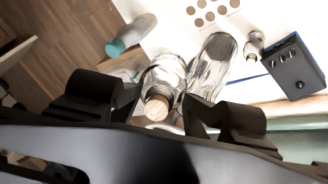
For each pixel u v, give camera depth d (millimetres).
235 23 402
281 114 509
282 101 468
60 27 1783
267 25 376
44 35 1973
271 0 342
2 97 3763
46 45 2083
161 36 501
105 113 74
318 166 70
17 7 1839
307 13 329
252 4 361
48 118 59
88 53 1876
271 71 393
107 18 1494
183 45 494
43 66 2435
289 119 488
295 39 340
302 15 335
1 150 3564
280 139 586
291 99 416
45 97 3112
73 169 62
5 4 1887
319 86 367
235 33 417
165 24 473
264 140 78
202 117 111
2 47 2117
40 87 2931
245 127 84
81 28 1681
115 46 379
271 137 609
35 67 2554
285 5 337
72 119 62
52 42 1998
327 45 348
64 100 70
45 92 2972
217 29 428
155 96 130
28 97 3510
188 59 517
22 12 1861
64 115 62
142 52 1070
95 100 77
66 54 2039
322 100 403
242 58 451
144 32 427
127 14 494
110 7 1411
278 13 352
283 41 376
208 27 433
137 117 2292
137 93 139
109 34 1601
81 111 66
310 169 66
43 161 2347
